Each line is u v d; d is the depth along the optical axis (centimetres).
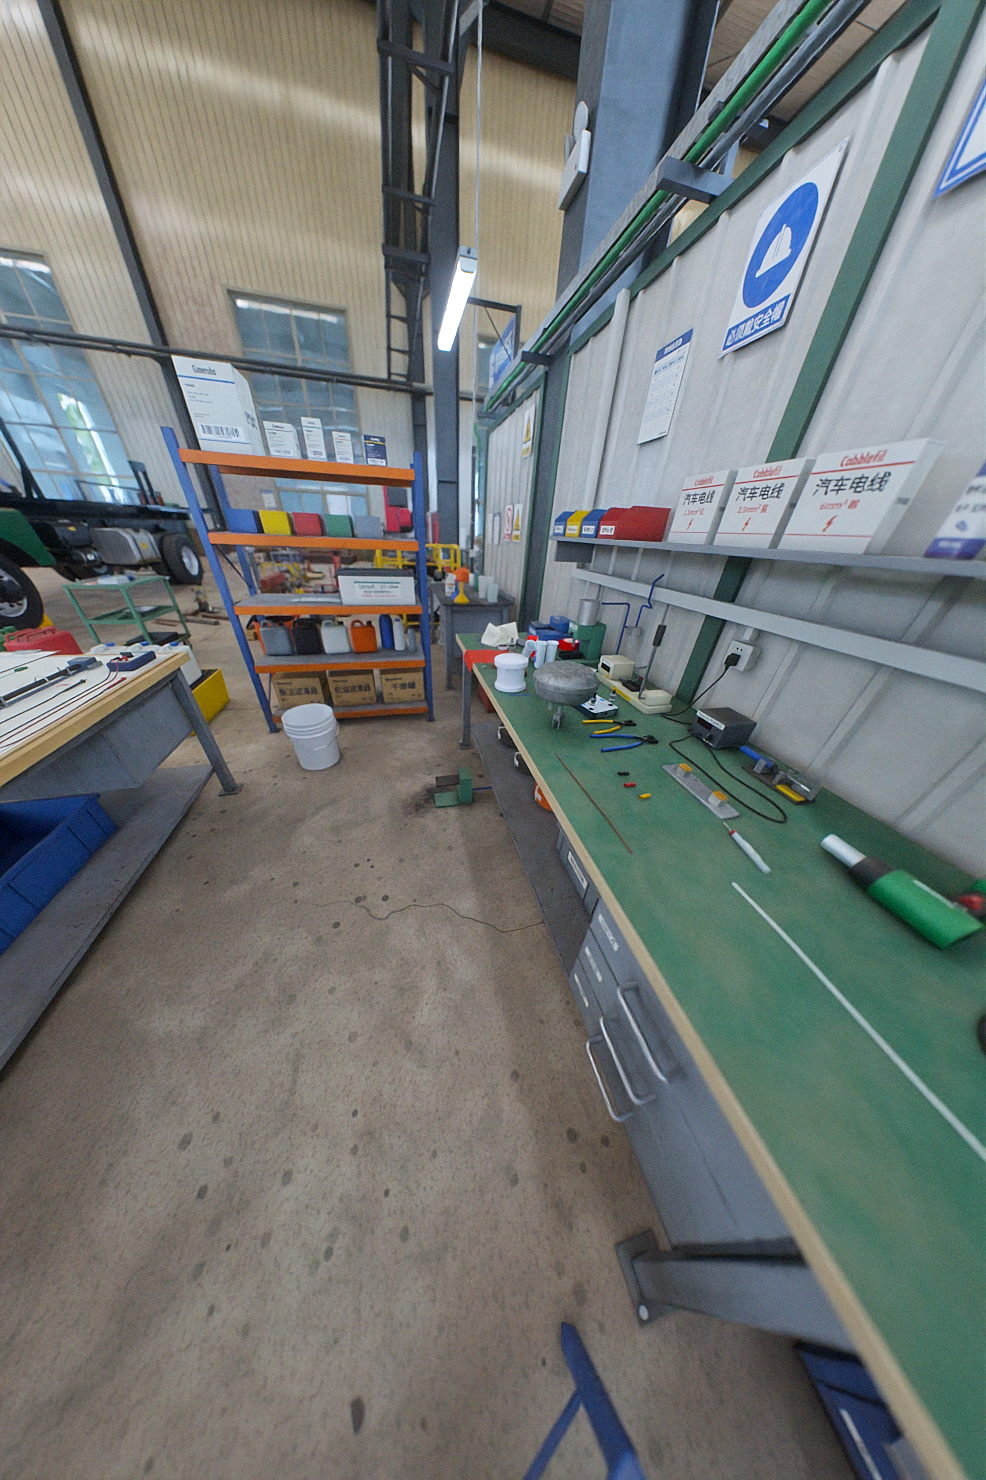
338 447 203.6
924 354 73.2
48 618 474.5
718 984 51.6
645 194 134.1
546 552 259.7
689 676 139.1
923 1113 40.7
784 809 86.5
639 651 167.9
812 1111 40.4
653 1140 64.9
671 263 131.1
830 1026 47.7
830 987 51.7
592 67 164.6
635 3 159.6
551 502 243.4
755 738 116.7
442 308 667.2
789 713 105.6
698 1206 54.6
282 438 194.6
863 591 86.2
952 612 72.7
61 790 134.1
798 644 100.2
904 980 53.2
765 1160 37.7
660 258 134.4
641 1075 66.9
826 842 72.2
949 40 65.4
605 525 144.1
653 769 99.0
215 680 284.0
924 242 71.8
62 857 129.5
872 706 86.1
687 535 119.4
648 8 161.1
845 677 91.3
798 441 95.7
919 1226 33.8
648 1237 80.1
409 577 230.8
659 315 139.6
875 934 59.4
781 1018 48.2
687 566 137.5
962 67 65.4
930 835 78.8
